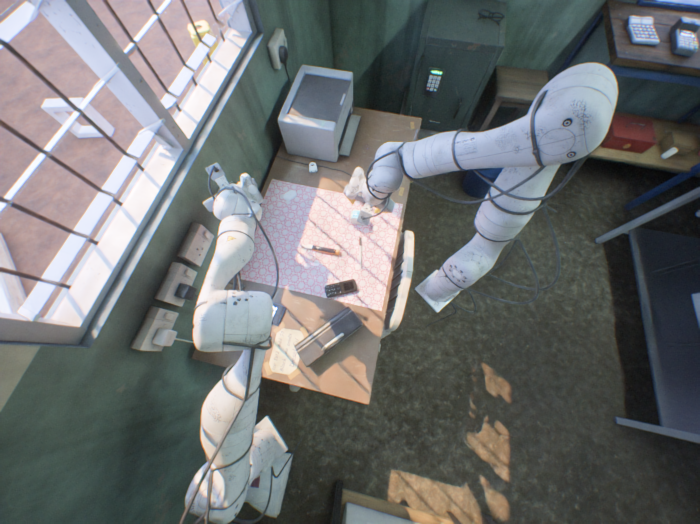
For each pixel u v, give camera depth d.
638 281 1.559
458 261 0.682
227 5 0.914
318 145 1.128
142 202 0.717
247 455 0.500
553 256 1.862
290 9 1.161
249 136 1.058
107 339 0.642
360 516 1.211
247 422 0.451
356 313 0.968
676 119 1.755
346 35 1.742
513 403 1.538
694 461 1.436
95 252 0.666
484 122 1.749
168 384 0.897
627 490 1.392
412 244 1.033
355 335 0.940
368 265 1.033
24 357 0.488
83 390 0.610
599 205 2.007
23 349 0.484
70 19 0.488
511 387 1.567
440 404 1.537
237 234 0.505
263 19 0.985
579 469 1.425
